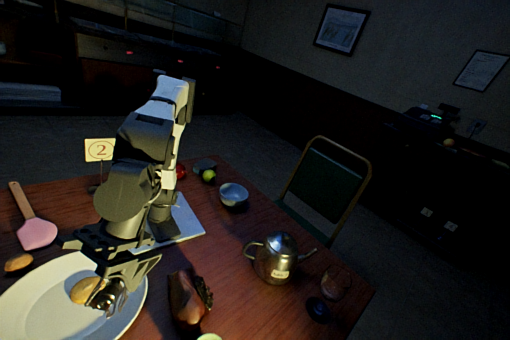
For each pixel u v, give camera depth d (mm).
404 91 2709
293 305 677
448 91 2470
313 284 754
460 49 2375
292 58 3594
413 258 2221
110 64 2582
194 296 564
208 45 3861
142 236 400
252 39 4057
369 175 1270
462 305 1919
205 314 594
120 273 373
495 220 2030
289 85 3693
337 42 3105
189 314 533
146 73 2856
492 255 2457
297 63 3549
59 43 2693
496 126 2296
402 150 2353
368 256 2064
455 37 2387
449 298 1938
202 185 1019
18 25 2494
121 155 400
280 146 3593
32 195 756
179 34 3486
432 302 1850
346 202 1338
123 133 367
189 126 3286
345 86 3129
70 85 2723
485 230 2079
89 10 2757
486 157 2170
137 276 426
